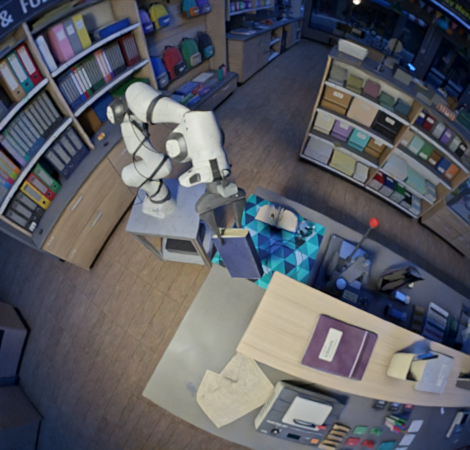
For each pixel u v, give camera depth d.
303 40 4.491
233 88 2.726
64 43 0.647
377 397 0.399
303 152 2.169
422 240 1.920
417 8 1.576
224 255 0.647
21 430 0.594
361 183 2.050
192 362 0.772
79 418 1.157
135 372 1.458
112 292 1.743
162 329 1.630
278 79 3.151
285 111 2.718
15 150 0.766
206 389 0.713
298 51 3.939
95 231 1.647
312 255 0.954
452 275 1.718
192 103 2.153
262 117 2.645
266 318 0.518
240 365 0.767
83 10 0.643
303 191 2.156
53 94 0.851
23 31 0.305
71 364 1.414
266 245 0.975
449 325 0.735
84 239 1.543
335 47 1.211
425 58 2.797
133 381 1.421
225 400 0.702
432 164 1.388
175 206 1.219
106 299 1.714
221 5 1.558
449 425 0.416
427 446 0.395
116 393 1.352
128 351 1.534
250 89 2.969
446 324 0.719
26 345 1.405
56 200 1.224
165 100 0.555
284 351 0.482
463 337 0.644
